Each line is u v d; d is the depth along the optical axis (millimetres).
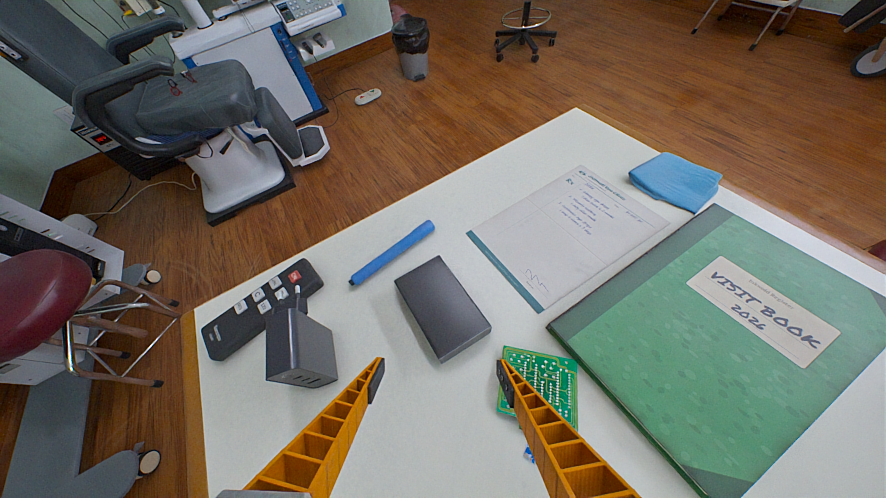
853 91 1382
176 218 1637
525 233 347
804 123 1322
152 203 1749
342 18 2106
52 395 1036
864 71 1398
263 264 1357
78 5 1499
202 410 293
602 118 440
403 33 1797
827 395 214
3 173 1610
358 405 116
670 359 241
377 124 1841
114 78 964
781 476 206
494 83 1892
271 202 1588
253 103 1314
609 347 253
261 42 1577
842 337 231
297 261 354
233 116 1244
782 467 208
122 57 1279
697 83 1586
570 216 351
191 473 264
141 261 1492
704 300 262
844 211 1070
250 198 1571
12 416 1132
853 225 1037
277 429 273
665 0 2104
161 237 1569
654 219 331
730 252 282
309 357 241
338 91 2154
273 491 73
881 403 219
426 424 256
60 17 1071
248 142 1545
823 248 286
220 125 1246
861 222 1039
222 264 1396
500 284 318
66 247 1114
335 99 2096
